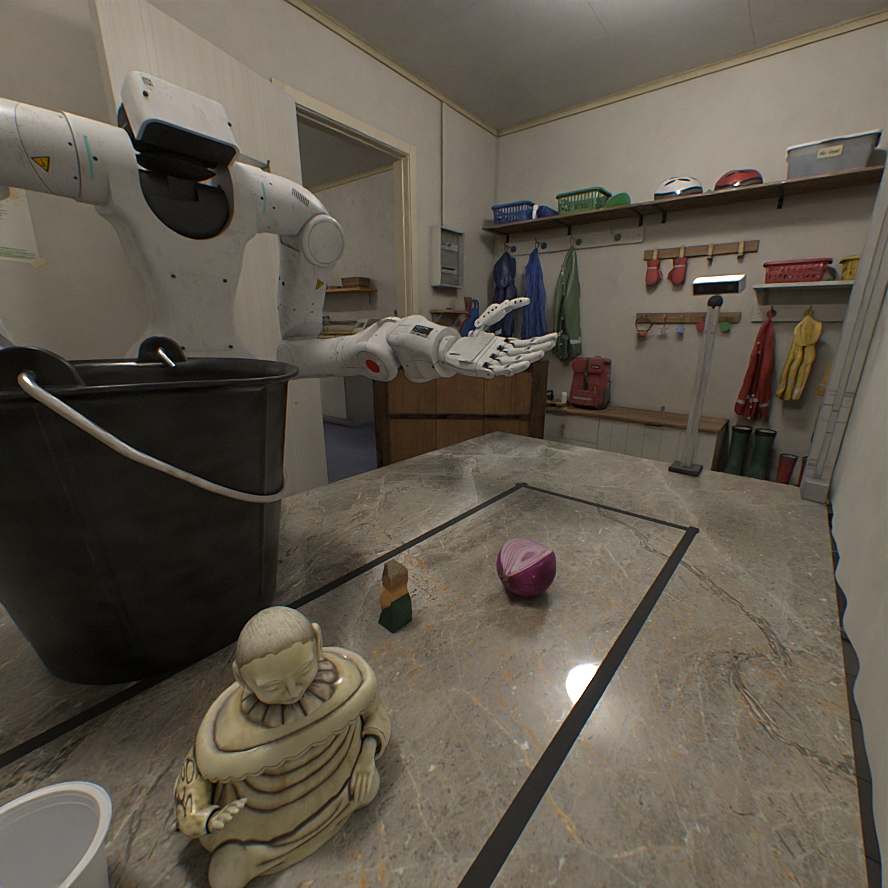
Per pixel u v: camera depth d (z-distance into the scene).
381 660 0.401
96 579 0.324
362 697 0.276
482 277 3.447
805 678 0.387
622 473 0.936
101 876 0.219
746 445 2.598
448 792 0.288
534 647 0.420
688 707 0.355
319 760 0.261
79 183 0.544
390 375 0.747
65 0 1.403
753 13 2.020
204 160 0.649
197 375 0.528
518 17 2.067
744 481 0.896
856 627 0.426
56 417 0.271
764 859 0.254
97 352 1.636
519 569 0.480
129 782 0.291
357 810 0.276
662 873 0.246
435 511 0.729
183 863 0.248
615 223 2.897
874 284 0.711
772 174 2.356
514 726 0.336
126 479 0.305
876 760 0.300
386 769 0.302
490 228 3.183
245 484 0.381
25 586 0.321
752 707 0.356
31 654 0.403
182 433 0.319
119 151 0.554
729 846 0.260
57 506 0.294
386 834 0.264
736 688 0.375
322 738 0.255
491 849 0.257
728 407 2.737
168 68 1.476
